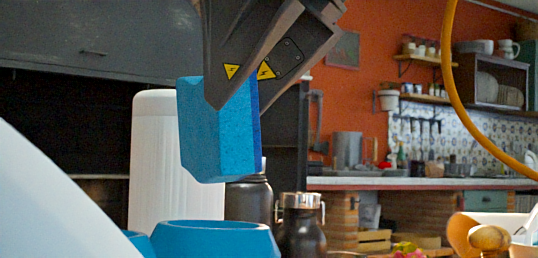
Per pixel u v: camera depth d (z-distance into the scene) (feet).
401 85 15.946
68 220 0.646
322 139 14.511
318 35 1.504
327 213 12.338
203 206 1.947
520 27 19.005
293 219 3.052
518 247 3.467
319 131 14.144
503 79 18.845
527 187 15.917
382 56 15.854
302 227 3.039
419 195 14.771
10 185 0.598
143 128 1.959
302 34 1.511
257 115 1.379
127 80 8.989
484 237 3.377
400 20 16.316
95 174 9.834
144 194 1.941
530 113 19.145
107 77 8.799
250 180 2.876
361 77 15.362
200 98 1.454
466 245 4.671
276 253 1.152
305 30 1.510
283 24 1.268
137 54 9.093
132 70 9.039
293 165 8.688
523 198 15.982
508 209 15.556
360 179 11.911
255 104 1.377
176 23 9.505
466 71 16.919
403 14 16.396
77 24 8.546
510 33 19.573
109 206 10.806
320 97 14.205
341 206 12.103
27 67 8.121
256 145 1.377
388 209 15.349
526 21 20.176
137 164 1.968
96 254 0.662
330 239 12.248
